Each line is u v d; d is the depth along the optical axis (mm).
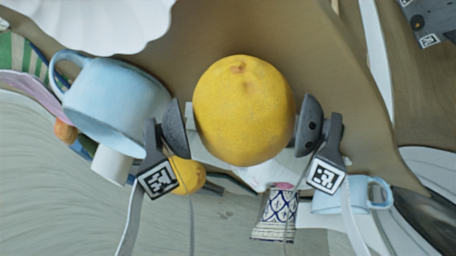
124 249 85
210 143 153
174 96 269
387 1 880
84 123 257
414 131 1563
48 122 822
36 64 333
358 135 238
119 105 203
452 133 1452
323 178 115
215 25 167
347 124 226
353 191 310
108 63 223
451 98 1183
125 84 214
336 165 109
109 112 196
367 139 242
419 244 1504
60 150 820
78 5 175
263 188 306
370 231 630
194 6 159
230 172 469
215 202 1334
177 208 1151
